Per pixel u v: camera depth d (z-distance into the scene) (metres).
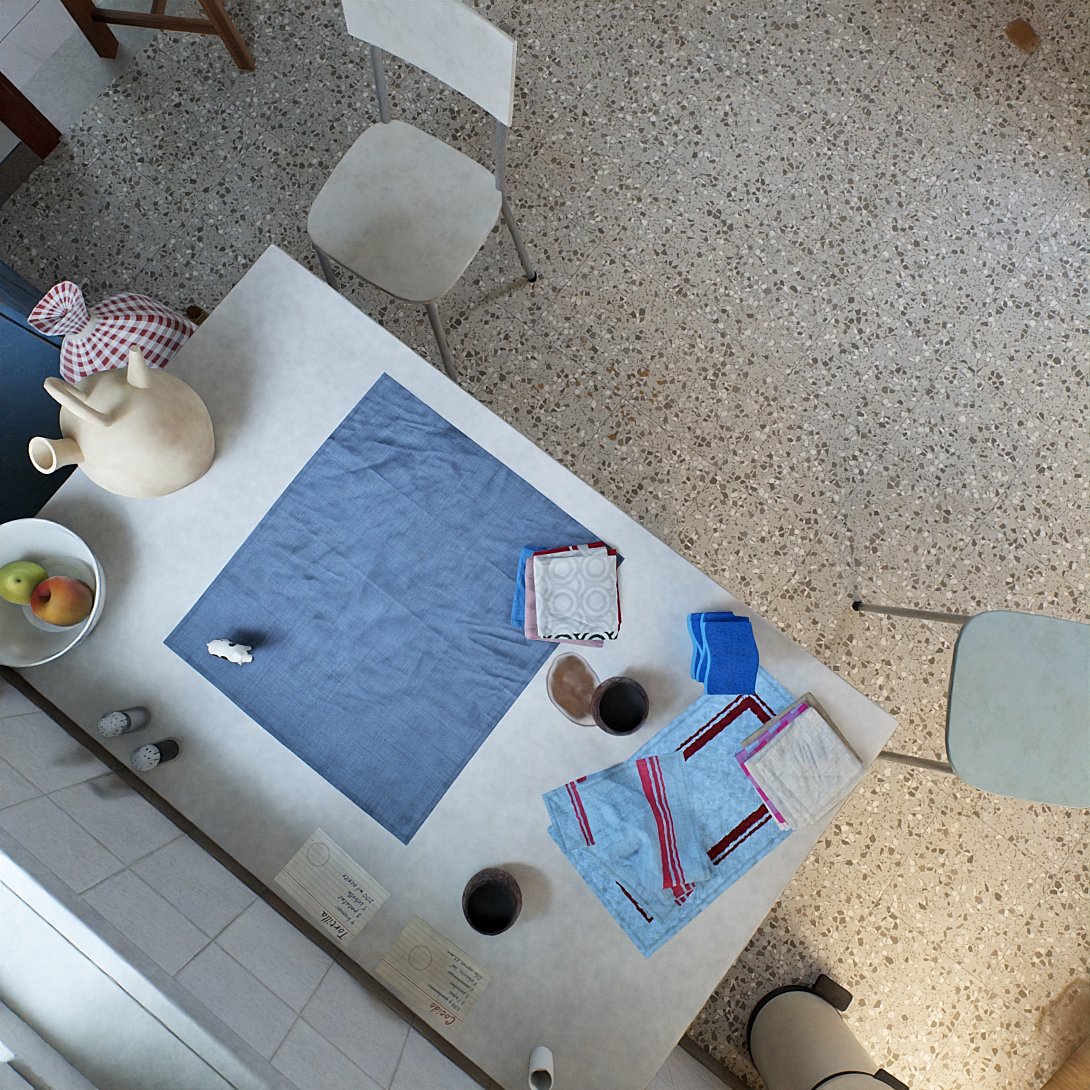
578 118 2.017
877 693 1.823
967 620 1.403
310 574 1.095
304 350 1.140
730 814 1.050
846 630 1.842
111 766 1.074
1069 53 2.043
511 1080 1.009
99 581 1.016
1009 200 1.988
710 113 2.019
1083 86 2.031
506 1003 1.021
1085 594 1.855
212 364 1.137
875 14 2.058
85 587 1.050
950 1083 1.710
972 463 1.897
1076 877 1.768
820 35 2.049
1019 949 1.747
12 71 2.031
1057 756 1.361
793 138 2.010
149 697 1.073
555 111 2.019
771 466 1.895
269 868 1.043
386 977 1.024
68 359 1.118
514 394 1.918
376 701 1.072
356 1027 0.941
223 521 1.106
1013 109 2.022
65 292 1.047
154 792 1.092
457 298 1.951
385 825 1.050
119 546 1.101
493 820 1.052
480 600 1.091
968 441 1.904
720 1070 1.669
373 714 1.070
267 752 1.064
